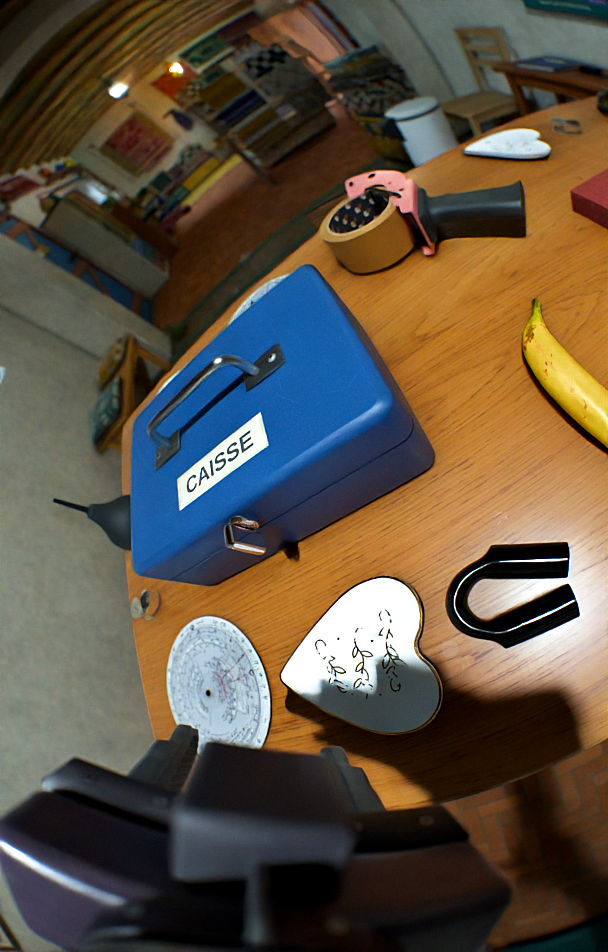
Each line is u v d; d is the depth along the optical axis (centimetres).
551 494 19.1
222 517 22.6
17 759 74.1
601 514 16.7
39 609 120.5
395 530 24.9
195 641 32.9
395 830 6.1
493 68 56.9
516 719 16.2
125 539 38.3
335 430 19.0
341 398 19.3
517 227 24.4
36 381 175.9
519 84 58.2
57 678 110.2
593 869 36.8
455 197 24.2
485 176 28.0
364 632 23.4
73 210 241.6
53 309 189.8
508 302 23.7
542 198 23.0
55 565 138.7
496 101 88.7
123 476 53.1
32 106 112.4
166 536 25.5
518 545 18.2
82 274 273.6
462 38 62.6
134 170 477.5
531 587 18.4
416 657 20.3
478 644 19.3
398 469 23.0
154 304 354.3
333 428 19.1
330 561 27.3
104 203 319.5
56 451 169.9
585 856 42.2
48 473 159.0
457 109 102.8
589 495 17.5
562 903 34.4
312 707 24.3
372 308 32.1
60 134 249.0
